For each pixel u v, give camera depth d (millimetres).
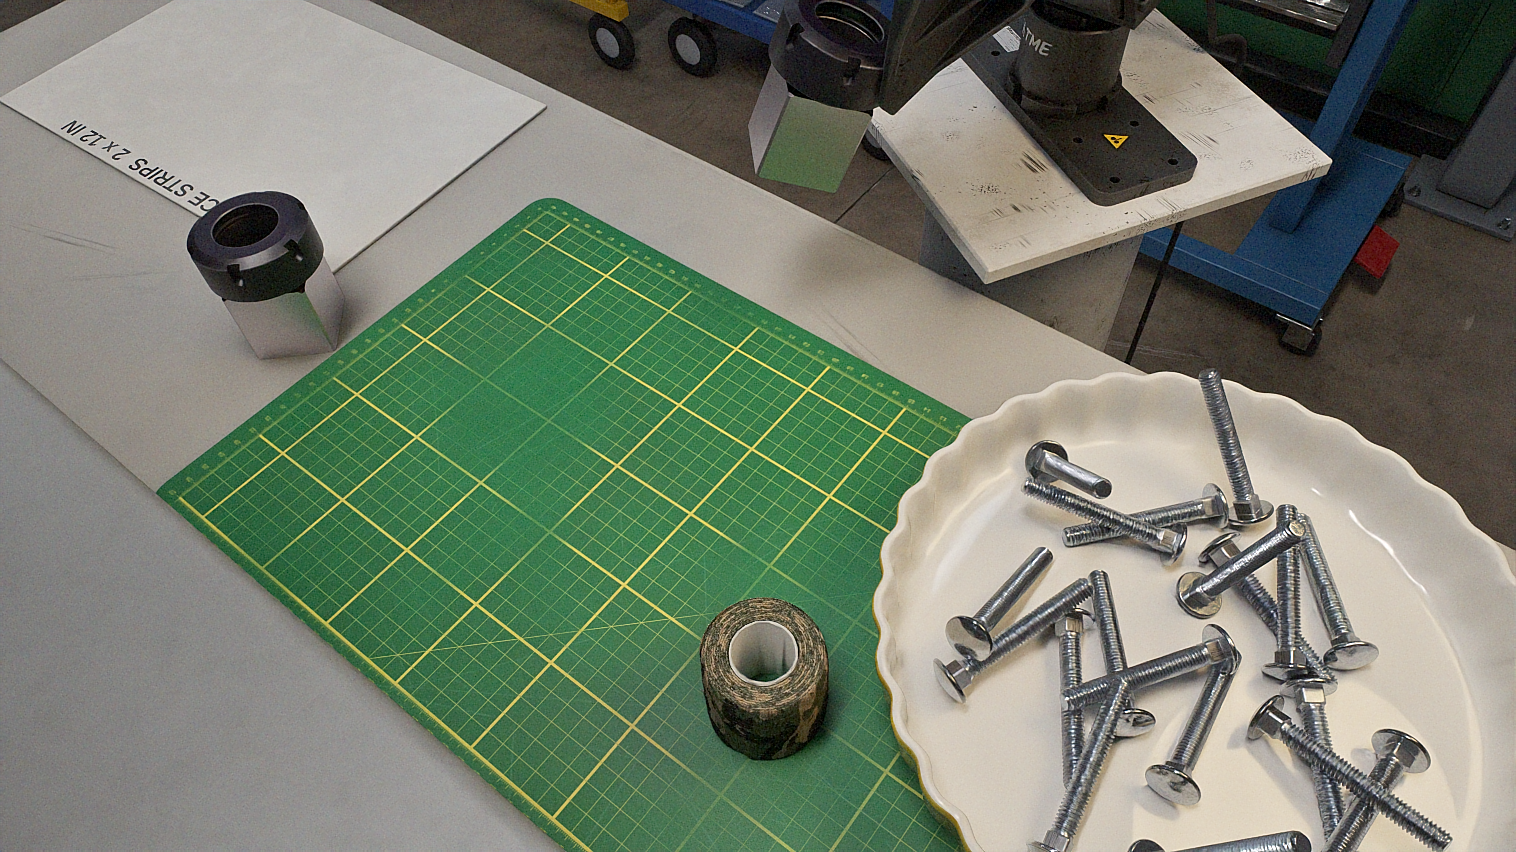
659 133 2164
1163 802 426
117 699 93
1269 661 462
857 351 592
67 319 628
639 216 667
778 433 554
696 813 436
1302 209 1715
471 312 616
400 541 521
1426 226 1923
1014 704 452
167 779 88
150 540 103
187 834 85
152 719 91
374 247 657
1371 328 1778
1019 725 446
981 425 497
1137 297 1839
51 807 87
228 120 738
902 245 1938
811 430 555
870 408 563
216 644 96
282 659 94
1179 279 1862
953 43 482
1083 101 640
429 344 602
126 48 797
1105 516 484
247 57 785
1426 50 1970
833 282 625
